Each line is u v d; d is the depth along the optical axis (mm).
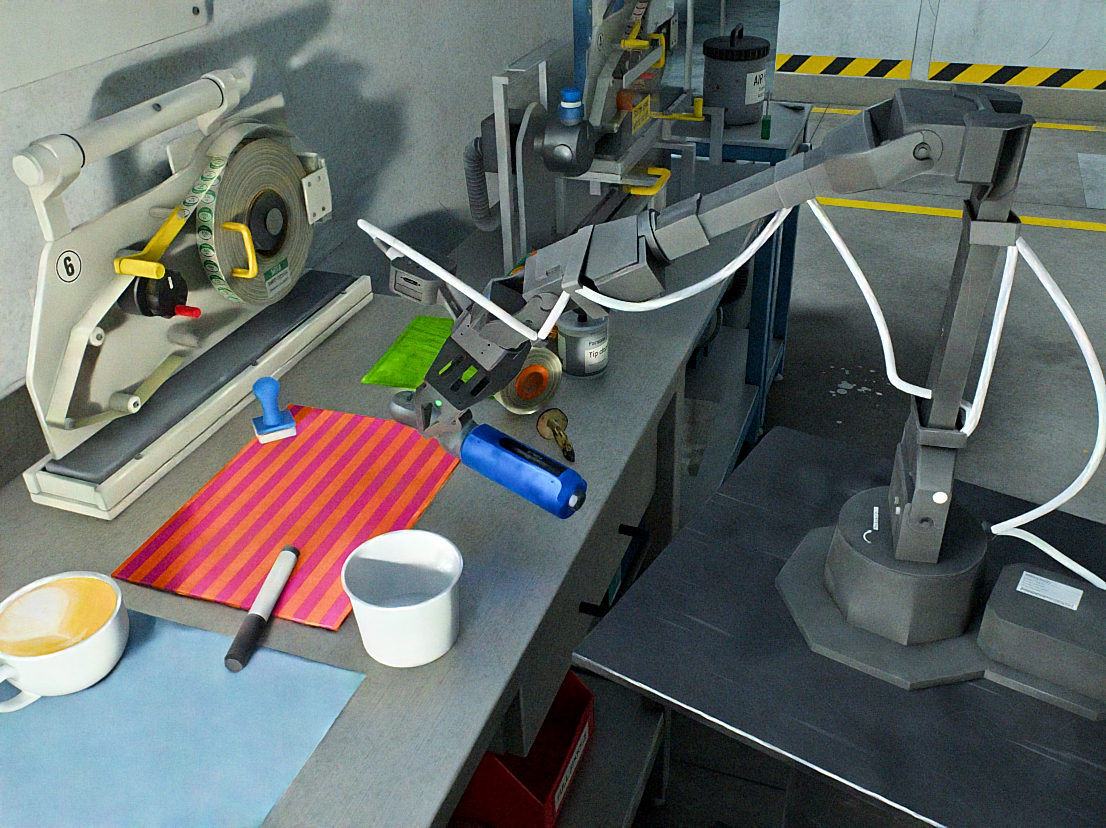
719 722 811
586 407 1144
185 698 794
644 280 762
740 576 956
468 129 2005
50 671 759
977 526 879
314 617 862
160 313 1040
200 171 1136
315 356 1266
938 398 788
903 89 731
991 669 836
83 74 1096
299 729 764
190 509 997
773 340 2815
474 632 847
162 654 835
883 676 840
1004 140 655
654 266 765
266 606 855
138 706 788
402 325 1331
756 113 2370
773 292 2441
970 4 4838
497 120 1599
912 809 737
